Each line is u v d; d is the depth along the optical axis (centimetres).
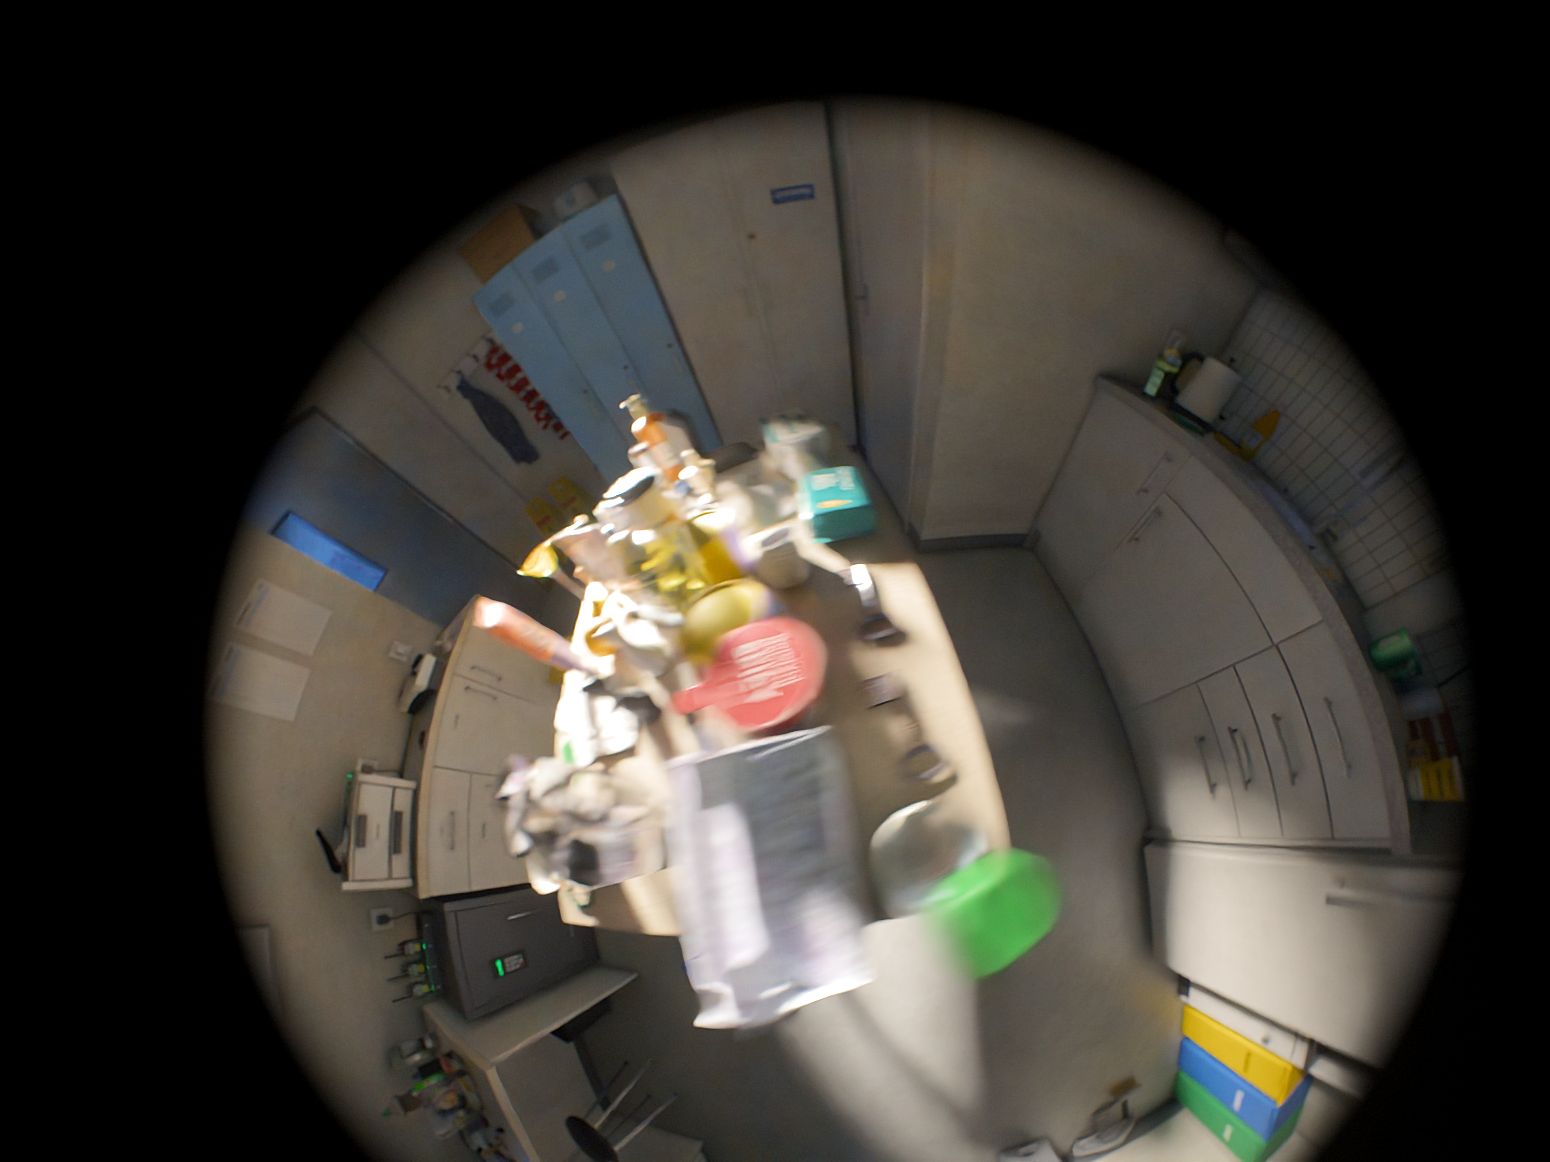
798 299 56.1
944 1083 63.8
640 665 32.1
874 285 40.8
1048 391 45.7
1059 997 68.4
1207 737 50.8
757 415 117.2
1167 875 62.0
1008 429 61.8
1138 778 85.6
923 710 30.0
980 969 77.1
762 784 18.5
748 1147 57.0
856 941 15.1
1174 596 52.6
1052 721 96.6
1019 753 95.4
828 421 129.6
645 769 31.9
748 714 20.3
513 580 129.4
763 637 21.9
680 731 32.6
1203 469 27.1
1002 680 103.1
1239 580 31.0
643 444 38.8
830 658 32.7
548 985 62.7
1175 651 57.8
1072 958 72.3
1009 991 72.9
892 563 35.6
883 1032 74.1
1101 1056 54.8
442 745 47.7
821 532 35.1
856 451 158.2
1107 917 74.0
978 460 75.2
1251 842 34.9
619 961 88.7
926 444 75.0
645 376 73.9
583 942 84.8
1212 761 49.4
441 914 35.7
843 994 80.1
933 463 77.1
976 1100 58.8
